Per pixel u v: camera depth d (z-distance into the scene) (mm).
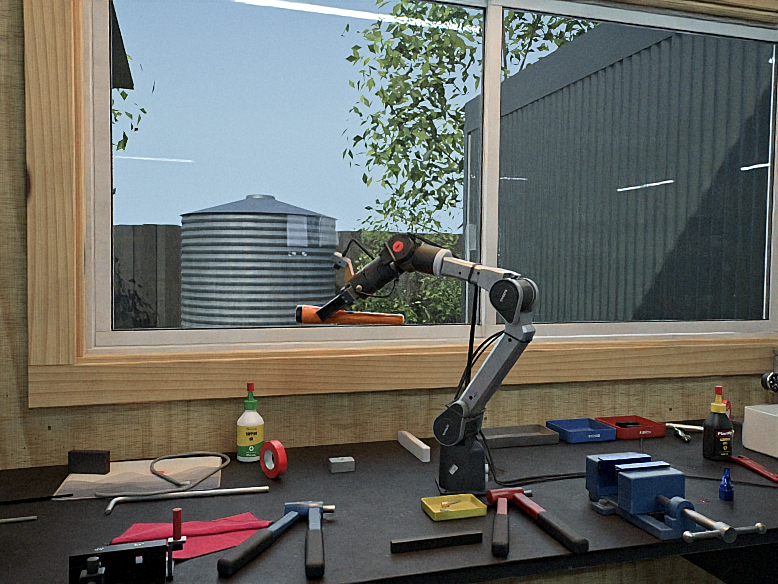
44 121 1371
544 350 1737
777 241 2033
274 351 1545
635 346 1840
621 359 1808
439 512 1115
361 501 1203
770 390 1787
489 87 1733
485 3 1749
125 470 1364
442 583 982
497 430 1673
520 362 1717
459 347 1683
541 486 1298
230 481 1307
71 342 1401
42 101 1369
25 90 1360
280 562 956
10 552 987
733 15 1926
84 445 1433
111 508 1143
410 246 1294
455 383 1665
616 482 1206
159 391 1456
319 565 906
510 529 1085
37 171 1370
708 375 1895
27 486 1273
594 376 1784
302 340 1637
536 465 1434
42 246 1378
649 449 1575
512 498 1189
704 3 1864
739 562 1456
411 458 1473
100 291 1497
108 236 1498
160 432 1478
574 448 1573
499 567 1009
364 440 1619
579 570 1814
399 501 1205
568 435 1618
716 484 1329
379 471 1378
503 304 1168
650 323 1909
